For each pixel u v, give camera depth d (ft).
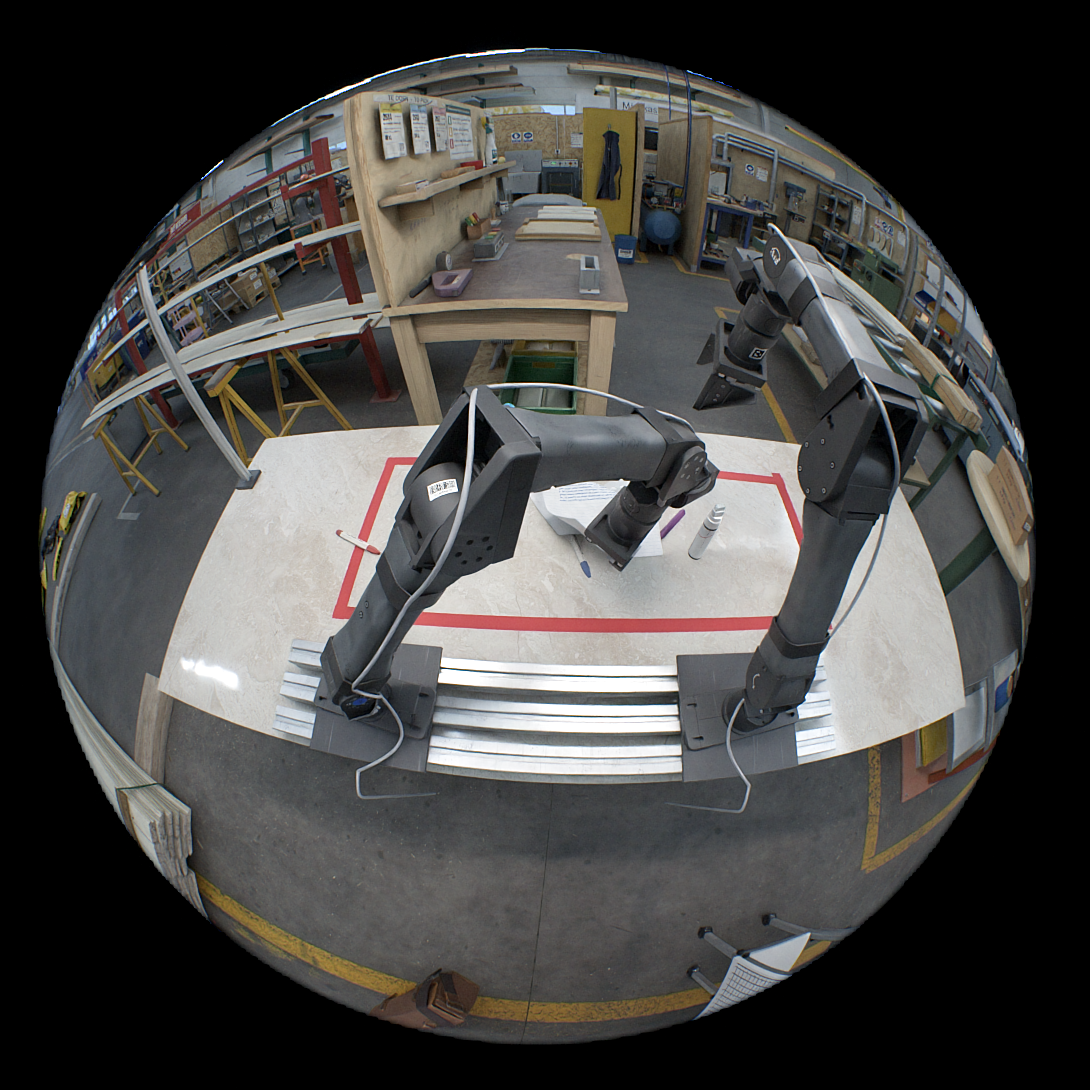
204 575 2.284
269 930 2.174
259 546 2.410
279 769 3.520
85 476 7.417
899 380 0.686
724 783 3.427
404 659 1.826
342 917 2.581
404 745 1.596
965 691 2.574
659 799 3.406
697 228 10.004
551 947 2.533
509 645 2.018
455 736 1.761
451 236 4.036
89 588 4.817
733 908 2.585
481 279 3.342
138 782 2.432
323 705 1.655
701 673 1.744
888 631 1.905
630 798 3.436
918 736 3.145
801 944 1.436
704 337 8.333
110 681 3.771
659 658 1.949
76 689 3.375
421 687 1.718
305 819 3.224
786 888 2.587
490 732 1.772
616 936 2.573
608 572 2.238
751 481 2.605
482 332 3.420
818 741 1.525
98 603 4.624
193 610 2.125
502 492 0.878
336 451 2.899
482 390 0.947
